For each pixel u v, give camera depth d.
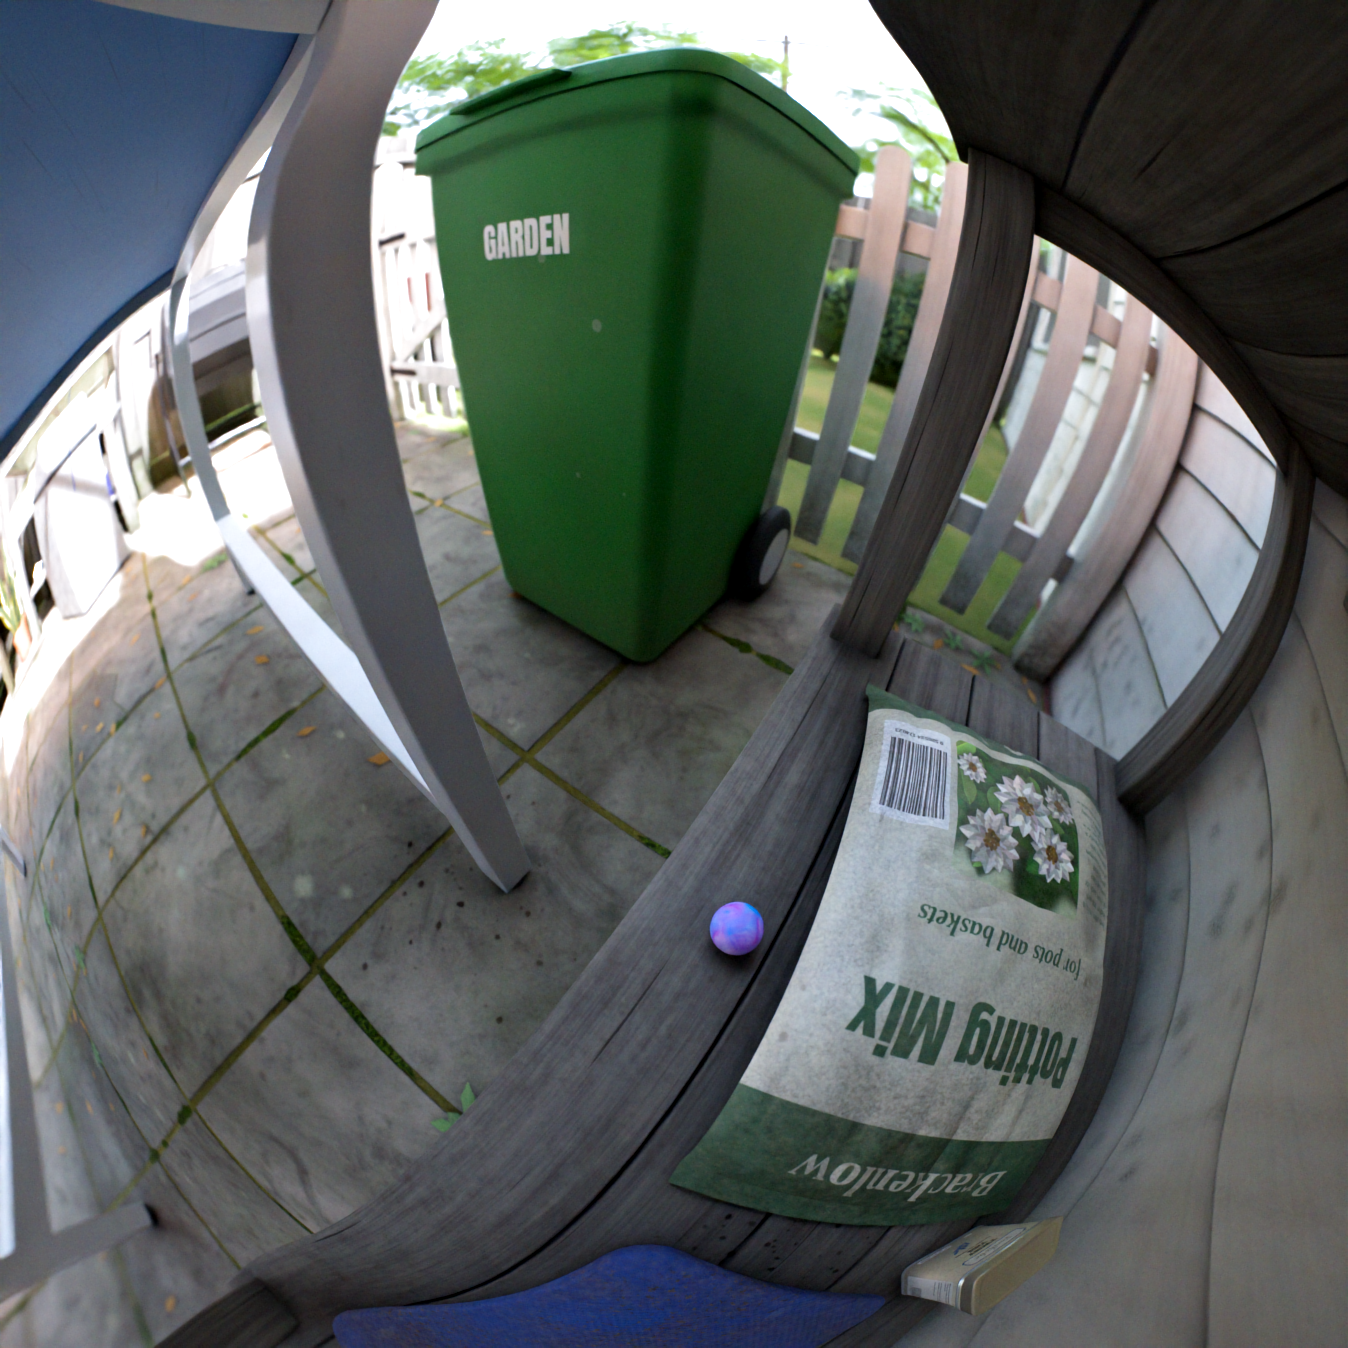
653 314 0.379
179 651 0.744
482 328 0.502
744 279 0.408
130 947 0.321
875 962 0.245
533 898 0.539
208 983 0.359
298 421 0.136
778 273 0.448
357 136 0.062
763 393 0.600
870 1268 0.099
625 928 0.297
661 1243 0.145
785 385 0.645
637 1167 0.188
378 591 0.212
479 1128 0.194
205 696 0.677
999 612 0.902
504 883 0.506
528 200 0.338
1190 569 0.409
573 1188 0.173
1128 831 0.353
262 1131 0.235
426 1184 0.155
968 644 0.956
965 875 0.269
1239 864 0.160
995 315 0.239
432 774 0.322
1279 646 0.157
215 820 0.524
